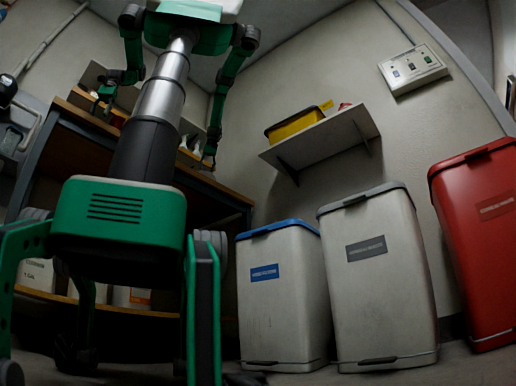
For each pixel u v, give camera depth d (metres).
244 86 2.265
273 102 1.894
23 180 0.600
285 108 1.779
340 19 1.783
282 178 1.556
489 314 0.450
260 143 1.808
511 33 1.267
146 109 0.599
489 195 0.546
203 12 0.852
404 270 0.639
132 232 0.367
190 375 0.236
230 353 1.311
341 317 0.705
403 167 1.103
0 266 0.200
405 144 1.132
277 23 1.985
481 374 0.294
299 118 1.309
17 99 1.002
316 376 0.645
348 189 1.252
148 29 0.883
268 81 2.049
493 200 0.534
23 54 1.045
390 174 1.135
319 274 0.965
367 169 1.221
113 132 0.931
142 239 0.368
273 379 0.653
